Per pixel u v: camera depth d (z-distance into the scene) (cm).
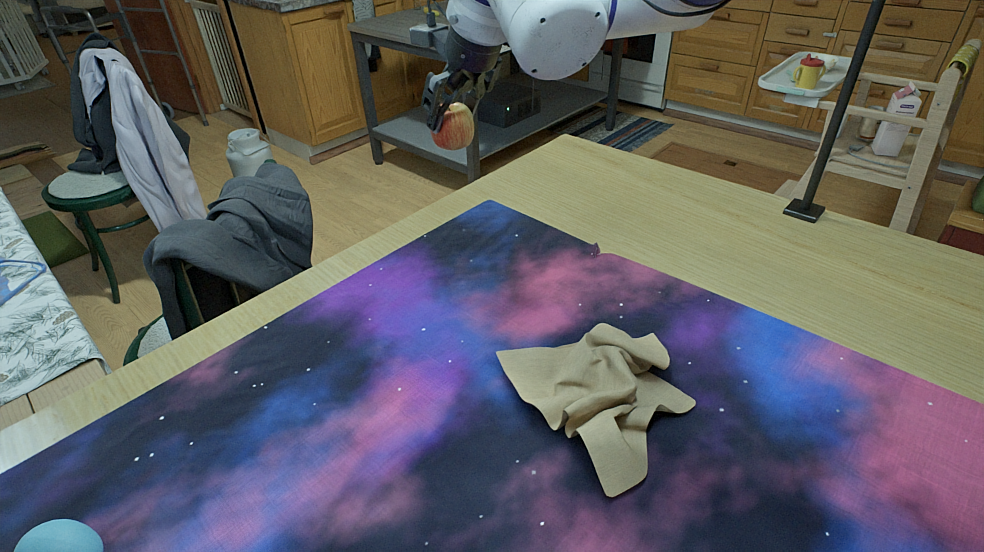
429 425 70.2
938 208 267.3
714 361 77.2
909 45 269.2
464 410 71.9
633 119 372.2
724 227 105.1
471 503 61.4
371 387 75.8
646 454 65.3
